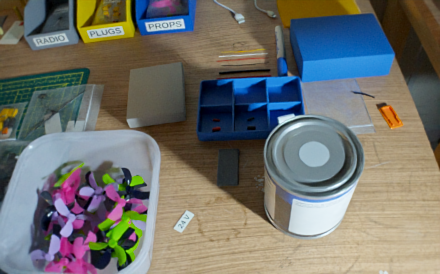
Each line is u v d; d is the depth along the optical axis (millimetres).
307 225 433
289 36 692
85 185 529
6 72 725
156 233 494
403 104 576
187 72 662
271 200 440
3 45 783
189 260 469
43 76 697
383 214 476
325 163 397
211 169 543
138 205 502
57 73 697
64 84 676
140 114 584
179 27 720
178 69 633
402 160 518
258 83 616
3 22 839
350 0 742
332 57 580
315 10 731
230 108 588
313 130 423
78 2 714
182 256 473
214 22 738
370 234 463
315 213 405
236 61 666
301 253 459
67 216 485
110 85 665
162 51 703
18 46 772
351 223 474
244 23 727
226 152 550
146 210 504
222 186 525
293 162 402
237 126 579
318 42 602
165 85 614
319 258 453
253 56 669
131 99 604
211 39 708
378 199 489
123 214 477
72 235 473
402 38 894
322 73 602
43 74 701
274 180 392
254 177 528
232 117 567
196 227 494
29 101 662
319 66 589
